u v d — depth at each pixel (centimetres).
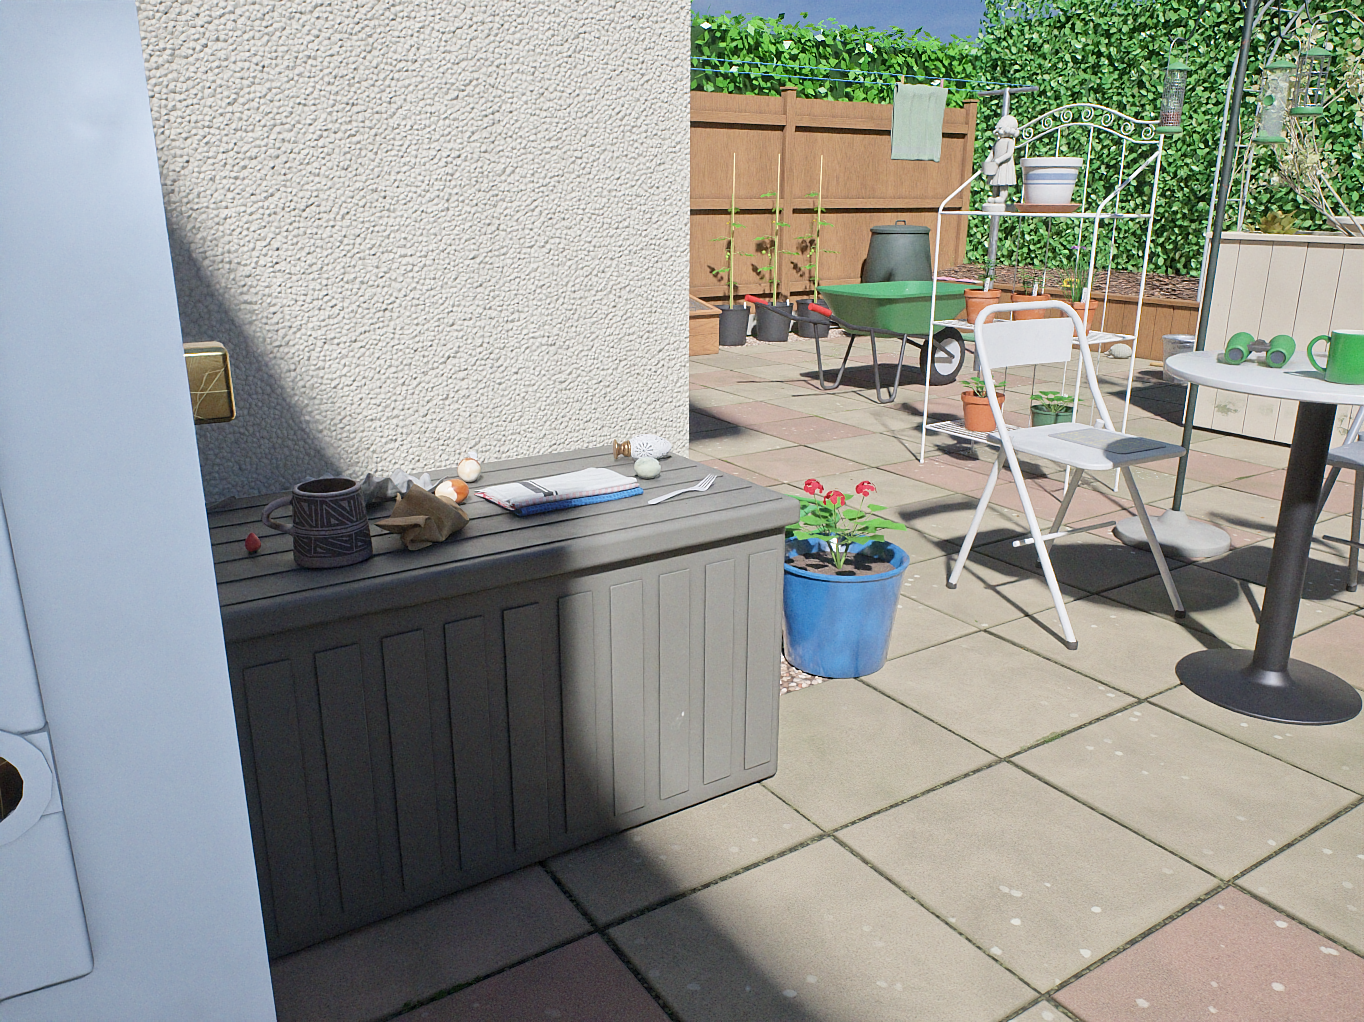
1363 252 419.2
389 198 185.0
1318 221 671.2
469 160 191.1
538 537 158.9
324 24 172.3
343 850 150.3
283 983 146.7
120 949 28.2
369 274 186.4
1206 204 733.7
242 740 138.5
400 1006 142.7
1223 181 302.0
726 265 785.5
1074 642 253.6
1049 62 825.7
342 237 182.2
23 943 26.3
